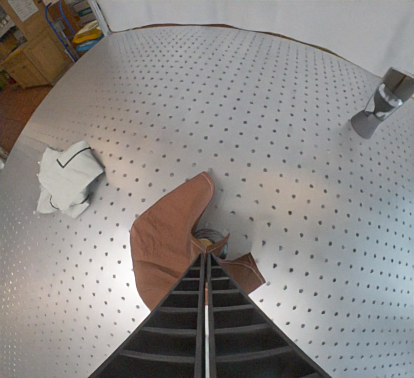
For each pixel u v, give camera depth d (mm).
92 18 2219
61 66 1890
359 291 184
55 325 192
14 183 303
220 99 310
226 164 267
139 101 328
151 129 300
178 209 244
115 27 492
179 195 242
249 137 279
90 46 1190
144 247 222
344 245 211
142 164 278
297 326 182
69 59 1958
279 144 271
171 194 243
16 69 1547
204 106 307
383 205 221
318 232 223
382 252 197
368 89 312
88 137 312
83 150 259
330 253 211
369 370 124
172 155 279
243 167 263
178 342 50
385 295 171
